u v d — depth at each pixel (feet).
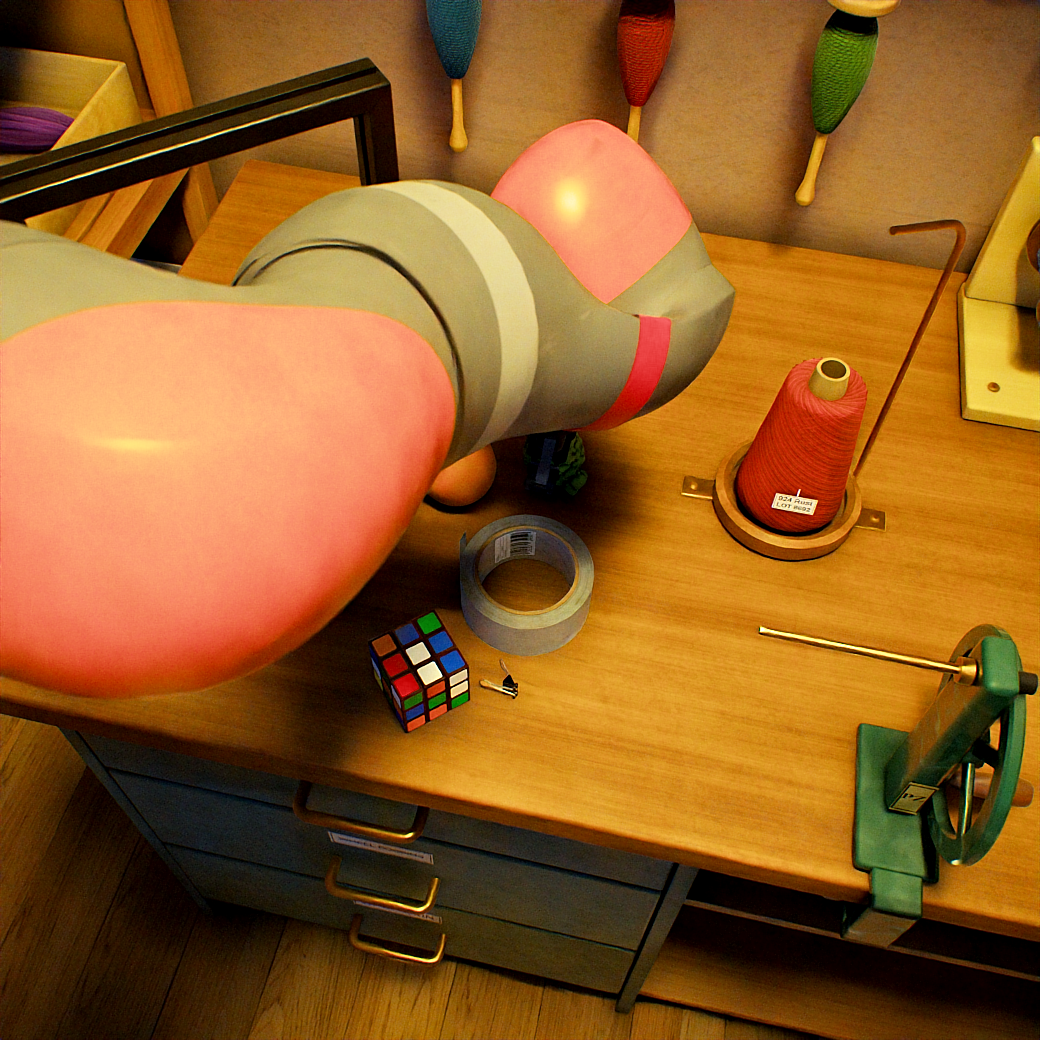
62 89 3.759
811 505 2.860
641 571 2.959
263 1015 4.667
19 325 0.941
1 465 0.886
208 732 2.641
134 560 0.906
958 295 3.628
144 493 0.897
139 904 4.929
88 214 3.535
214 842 3.892
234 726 2.652
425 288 1.356
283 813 3.449
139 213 3.629
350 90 1.848
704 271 2.045
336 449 1.024
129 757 3.323
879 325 3.569
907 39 3.203
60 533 0.891
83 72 3.681
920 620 2.893
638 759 2.630
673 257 2.006
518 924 3.936
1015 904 2.449
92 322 0.959
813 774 2.622
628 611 2.881
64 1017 4.634
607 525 3.050
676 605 2.897
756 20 3.256
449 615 2.857
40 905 4.911
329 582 1.055
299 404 1.003
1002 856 2.515
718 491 3.038
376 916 4.255
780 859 2.496
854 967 4.551
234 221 3.786
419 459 1.208
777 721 2.703
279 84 1.852
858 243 3.817
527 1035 4.652
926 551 3.028
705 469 3.183
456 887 3.703
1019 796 2.415
